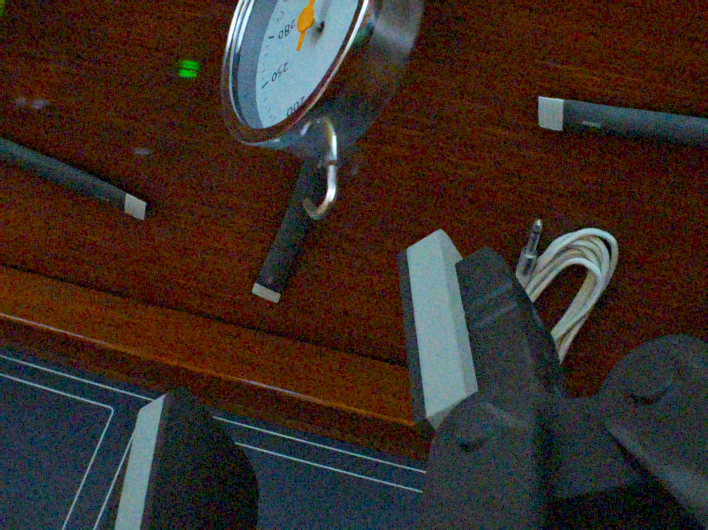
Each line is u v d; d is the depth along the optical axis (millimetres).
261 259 427
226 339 460
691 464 84
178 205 416
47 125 401
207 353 455
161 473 136
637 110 314
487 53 319
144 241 440
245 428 450
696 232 349
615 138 329
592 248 364
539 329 135
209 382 454
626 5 292
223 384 452
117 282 469
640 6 291
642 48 301
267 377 448
